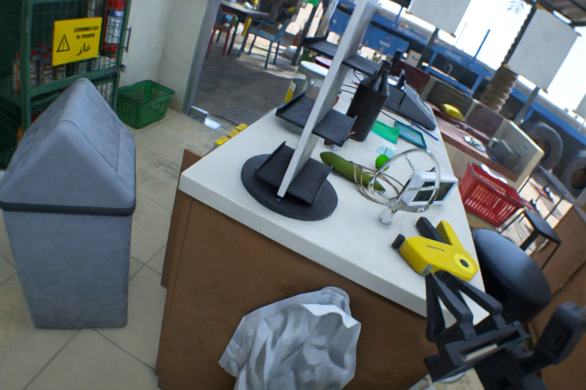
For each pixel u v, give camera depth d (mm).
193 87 2700
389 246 625
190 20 2394
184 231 656
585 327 230
